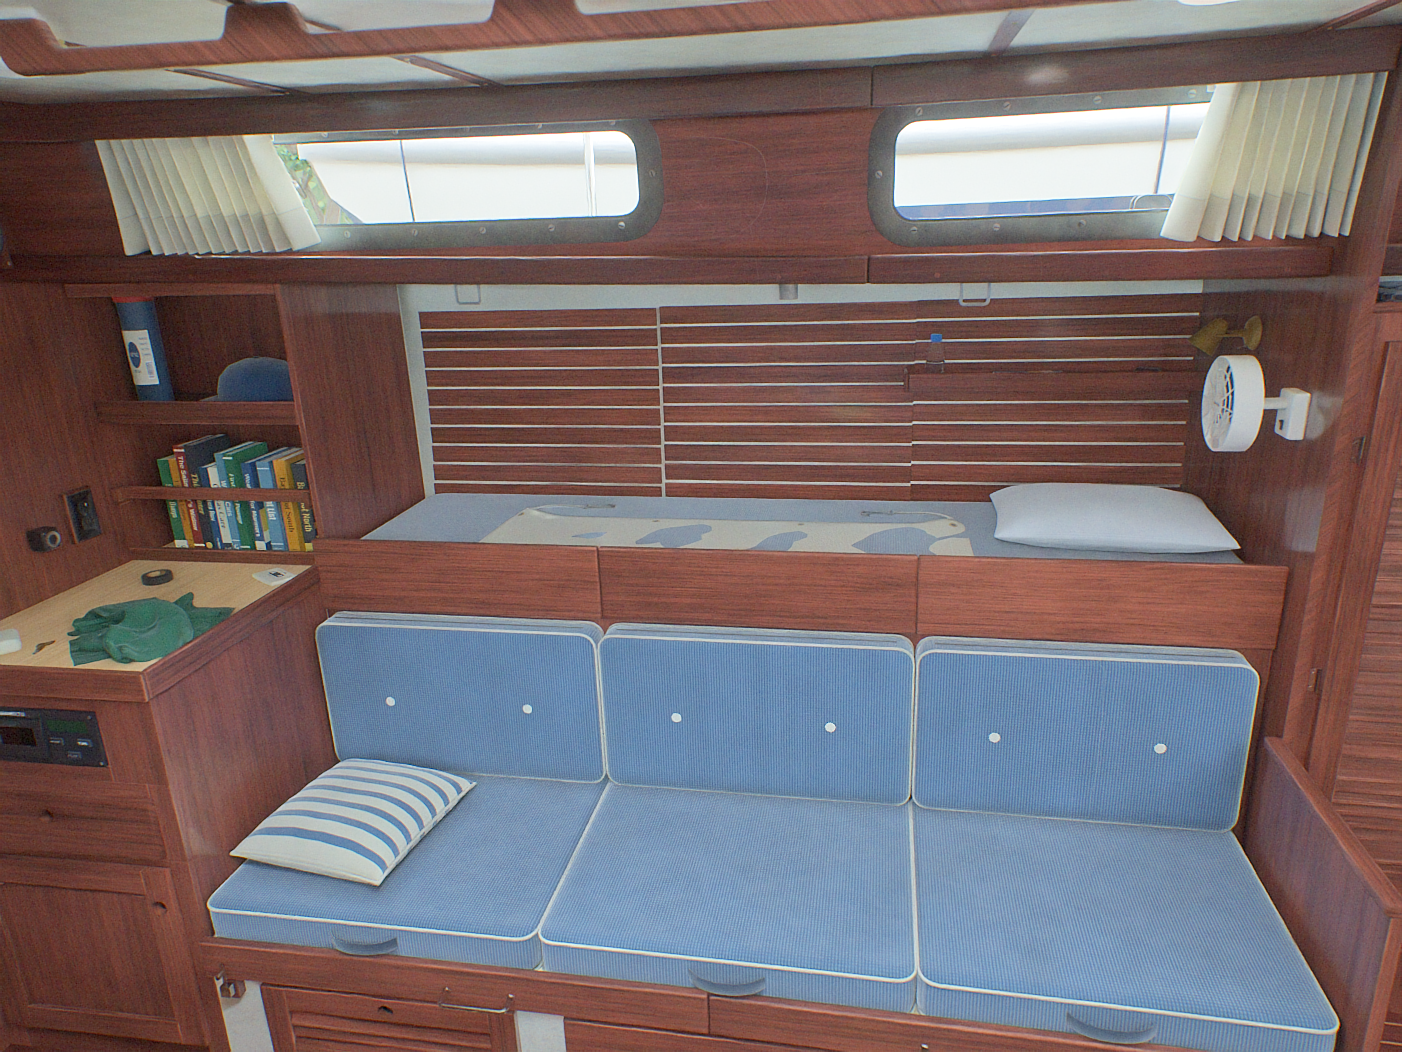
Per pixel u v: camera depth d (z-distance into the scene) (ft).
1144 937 5.742
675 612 7.105
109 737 6.041
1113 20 4.546
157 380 7.781
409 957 6.139
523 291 8.985
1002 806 6.882
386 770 7.116
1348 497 5.910
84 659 6.203
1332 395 5.725
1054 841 6.627
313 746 7.601
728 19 3.189
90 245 6.949
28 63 3.676
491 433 9.300
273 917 6.272
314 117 5.961
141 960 6.569
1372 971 4.996
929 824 6.856
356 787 6.889
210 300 8.222
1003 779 6.814
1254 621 6.355
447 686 7.414
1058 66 5.388
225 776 6.594
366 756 7.779
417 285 9.083
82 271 6.768
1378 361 5.645
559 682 7.228
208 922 6.479
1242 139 5.496
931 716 6.759
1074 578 6.480
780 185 6.299
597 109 5.777
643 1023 5.888
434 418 9.379
